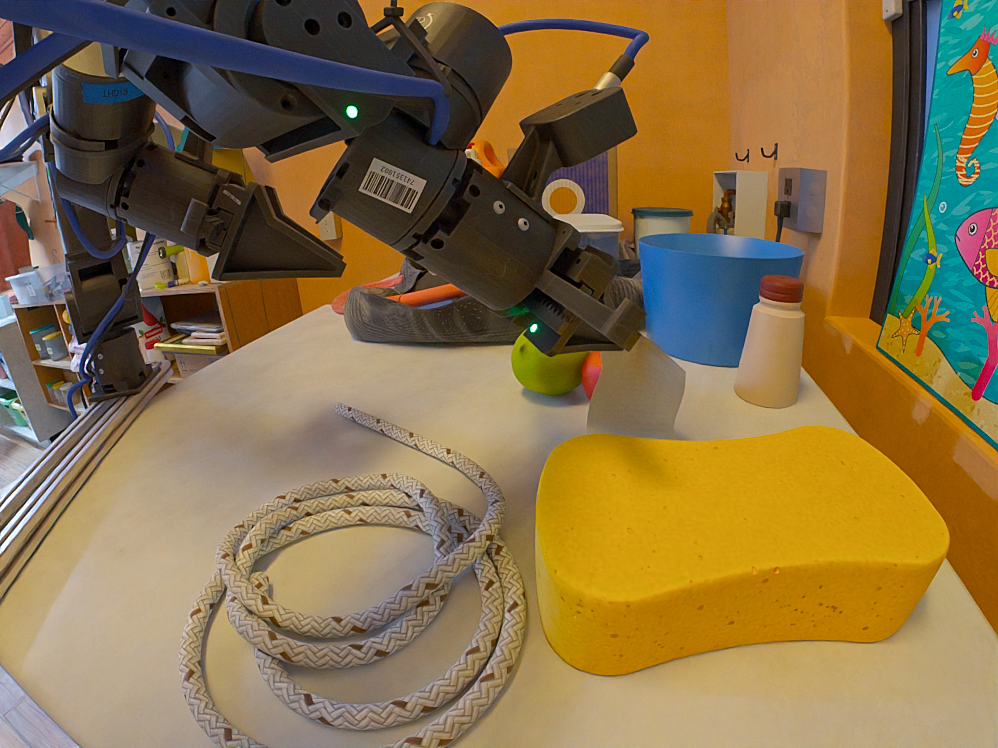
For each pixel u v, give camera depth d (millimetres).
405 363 502
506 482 295
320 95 125
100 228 363
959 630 135
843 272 589
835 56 493
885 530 145
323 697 154
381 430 355
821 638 153
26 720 766
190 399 441
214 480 303
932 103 349
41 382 2101
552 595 161
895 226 508
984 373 285
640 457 219
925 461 352
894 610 135
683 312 438
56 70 146
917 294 398
